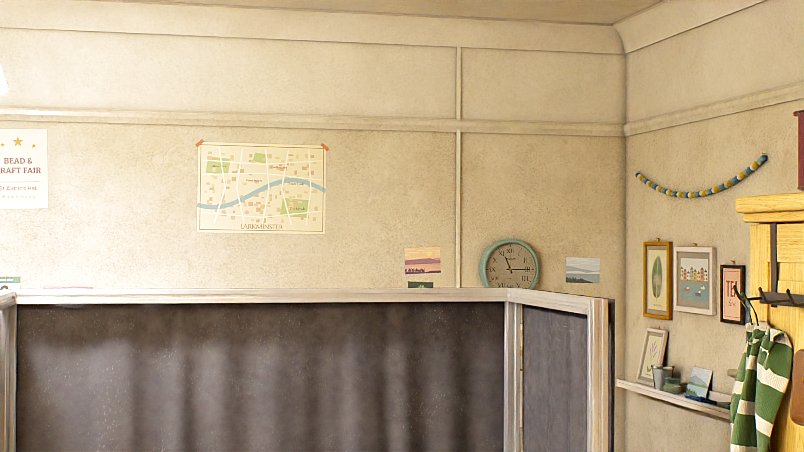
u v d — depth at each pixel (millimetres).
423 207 4739
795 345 2540
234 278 4568
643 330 4752
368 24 4651
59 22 4416
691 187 4351
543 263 4850
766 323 2629
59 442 3375
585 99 4899
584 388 3089
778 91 3727
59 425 3375
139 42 4497
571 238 4878
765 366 2579
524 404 3578
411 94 4733
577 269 4882
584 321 3098
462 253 4773
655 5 4426
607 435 2884
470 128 4772
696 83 4318
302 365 3510
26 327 3348
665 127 4550
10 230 4386
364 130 4689
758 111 3888
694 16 4292
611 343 2922
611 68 4926
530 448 3508
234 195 4570
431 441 3595
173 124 4515
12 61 4394
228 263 4563
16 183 4391
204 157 4546
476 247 4787
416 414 3581
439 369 3597
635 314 4829
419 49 4742
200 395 3456
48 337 3366
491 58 4810
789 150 3702
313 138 4643
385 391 3565
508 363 3583
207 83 4553
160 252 4506
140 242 4490
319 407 3528
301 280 4626
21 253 4393
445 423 3595
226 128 4567
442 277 4754
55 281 4419
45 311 3364
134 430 3406
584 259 4889
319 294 3477
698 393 4227
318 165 4645
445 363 3598
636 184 4828
